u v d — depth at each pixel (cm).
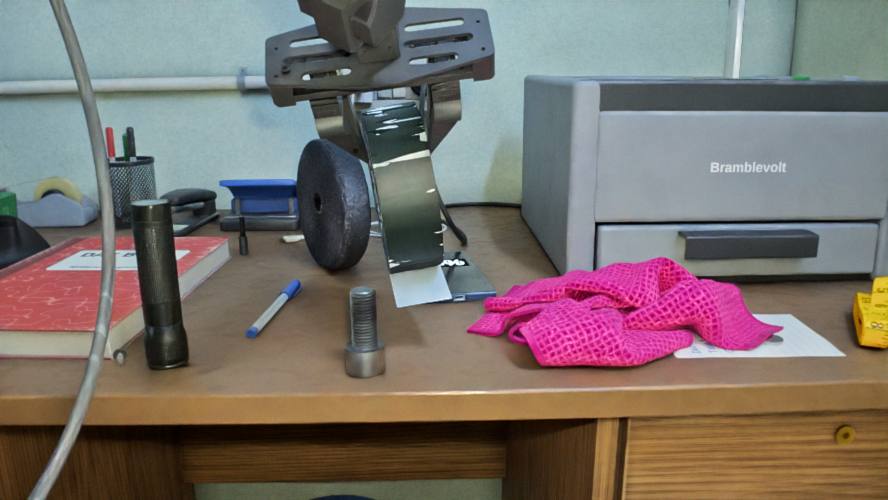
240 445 122.9
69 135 114.5
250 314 67.7
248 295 73.4
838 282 76.2
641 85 70.2
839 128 71.6
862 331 58.1
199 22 110.6
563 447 72.1
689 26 112.9
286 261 86.1
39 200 104.4
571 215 73.4
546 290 63.7
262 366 56.0
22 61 111.2
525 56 113.4
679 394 52.1
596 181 72.5
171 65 112.1
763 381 52.5
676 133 71.3
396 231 53.5
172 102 113.6
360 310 53.1
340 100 49.3
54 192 104.8
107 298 24.4
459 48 46.0
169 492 117.5
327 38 42.0
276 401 51.4
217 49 111.7
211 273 80.8
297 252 90.2
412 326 64.4
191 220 105.7
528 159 100.6
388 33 43.9
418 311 68.3
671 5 112.0
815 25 106.8
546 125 85.5
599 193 72.7
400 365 56.1
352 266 83.8
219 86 111.4
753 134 71.6
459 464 125.0
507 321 61.5
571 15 112.0
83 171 116.0
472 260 86.0
